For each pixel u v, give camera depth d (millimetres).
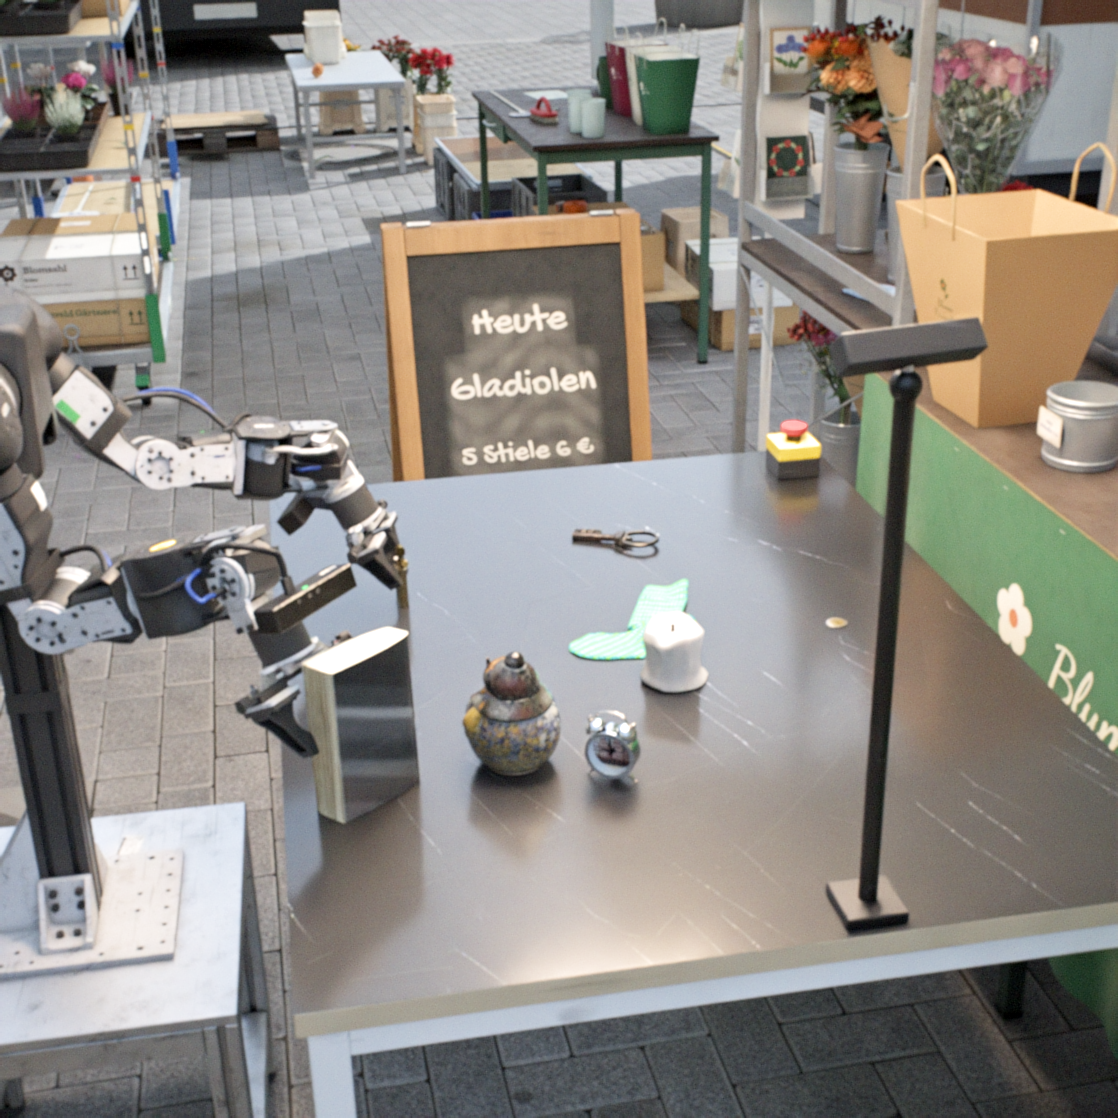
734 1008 2487
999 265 2169
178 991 1831
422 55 9522
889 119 2785
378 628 2022
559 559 2209
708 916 1463
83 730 3325
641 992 1424
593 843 1574
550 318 3414
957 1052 2389
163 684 3512
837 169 3633
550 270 3395
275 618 1505
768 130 3966
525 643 1976
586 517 2347
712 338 5819
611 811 1625
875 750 1390
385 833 1597
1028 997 2500
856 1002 2496
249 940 2243
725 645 1960
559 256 3393
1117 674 1930
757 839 1575
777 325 5759
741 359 3951
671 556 2211
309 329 6129
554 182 7101
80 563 4117
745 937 1433
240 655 3629
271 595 3913
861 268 3563
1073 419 2137
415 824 1611
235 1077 1831
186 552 1574
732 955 1413
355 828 1606
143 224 5044
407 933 1448
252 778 3139
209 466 1905
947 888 1495
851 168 3600
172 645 3676
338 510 2011
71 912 1919
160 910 1956
